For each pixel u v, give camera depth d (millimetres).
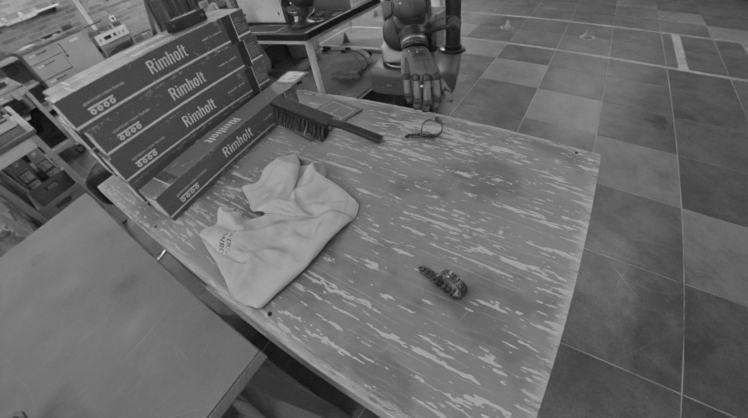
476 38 3161
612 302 1153
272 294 487
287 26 1670
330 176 675
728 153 1588
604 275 1234
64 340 476
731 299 1065
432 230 543
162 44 613
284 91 839
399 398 374
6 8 3327
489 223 535
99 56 4050
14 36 3487
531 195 563
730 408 844
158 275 547
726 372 911
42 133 2511
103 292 538
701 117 1841
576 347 1069
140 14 4671
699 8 3283
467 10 3932
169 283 531
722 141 1662
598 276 1237
